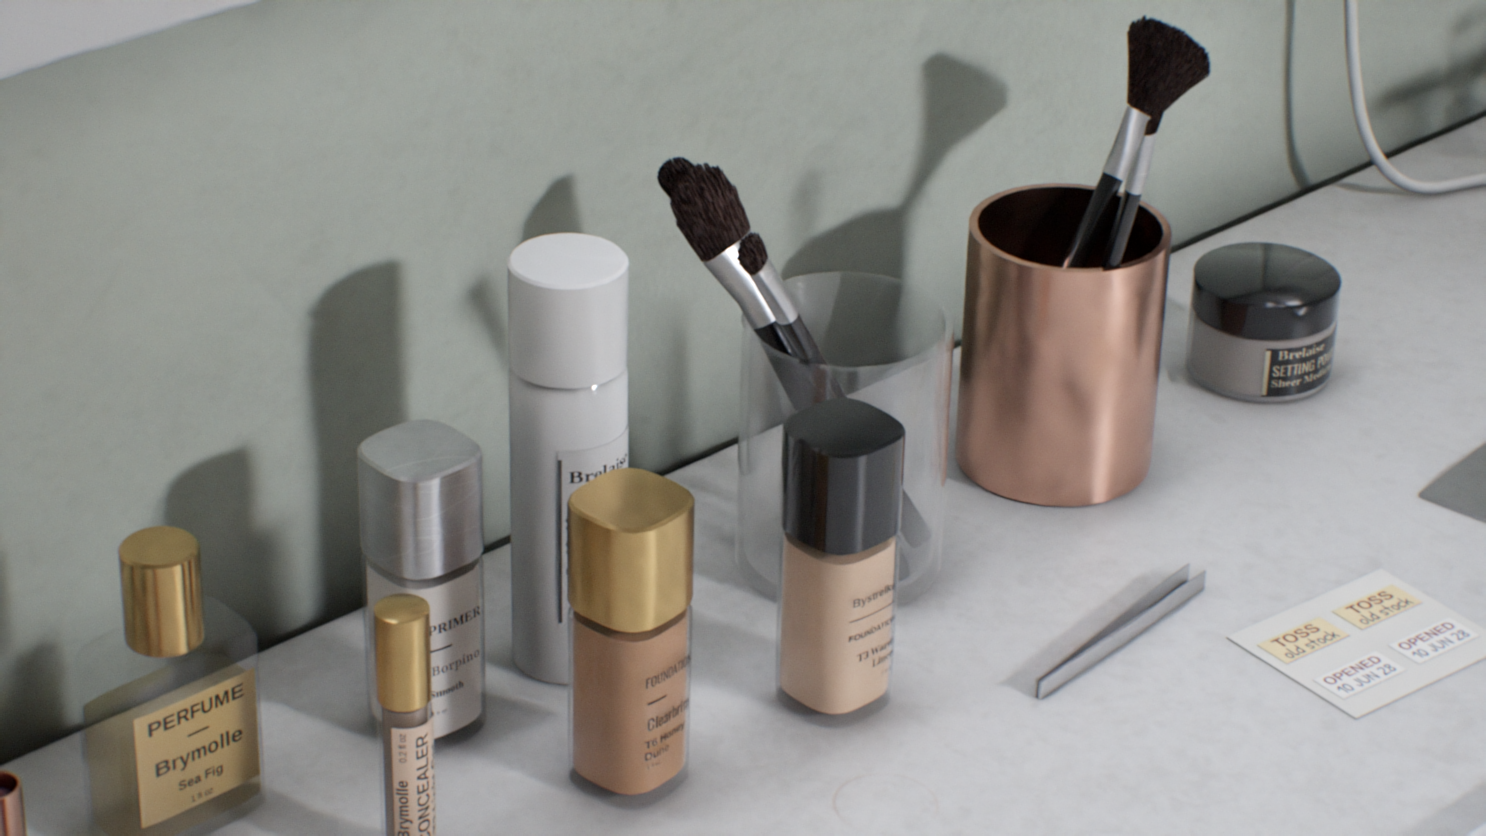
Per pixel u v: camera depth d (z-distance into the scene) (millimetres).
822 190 1292
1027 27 1338
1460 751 1129
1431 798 1106
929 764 1117
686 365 1277
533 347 1092
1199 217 1464
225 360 1123
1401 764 1122
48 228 1054
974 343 1249
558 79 1177
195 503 1138
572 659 1146
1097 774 1114
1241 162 1469
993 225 1265
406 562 1081
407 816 1049
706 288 1269
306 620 1193
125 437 1107
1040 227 1278
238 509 1152
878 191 1314
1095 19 1364
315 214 1126
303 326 1141
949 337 1378
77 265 1067
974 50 1321
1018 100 1351
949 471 1279
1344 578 1220
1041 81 1356
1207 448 1297
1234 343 1320
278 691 1146
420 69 1133
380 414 1180
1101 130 1394
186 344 1109
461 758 1115
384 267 1155
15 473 1082
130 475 1114
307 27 1094
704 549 1228
